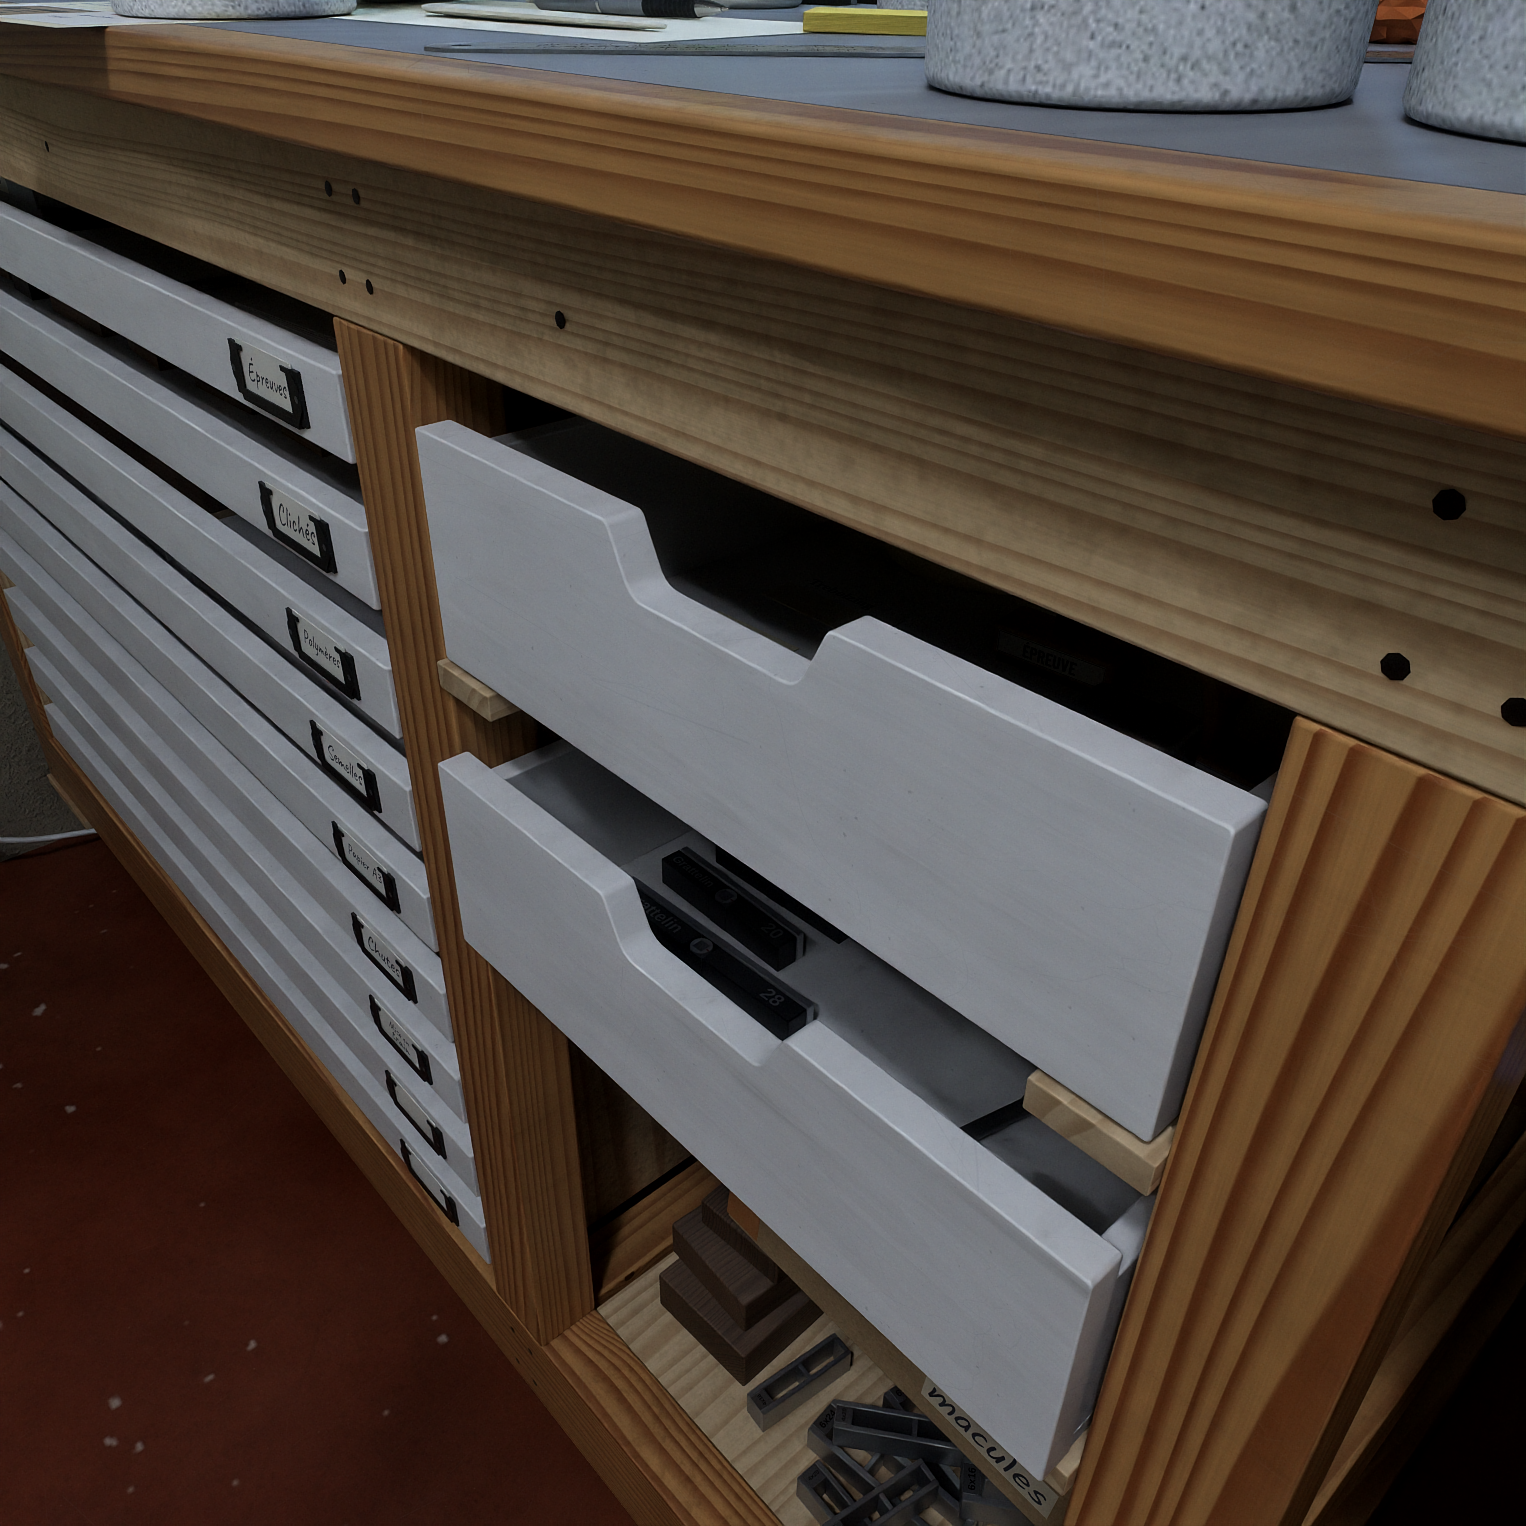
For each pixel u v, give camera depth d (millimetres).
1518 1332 1111
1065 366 266
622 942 498
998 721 315
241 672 809
